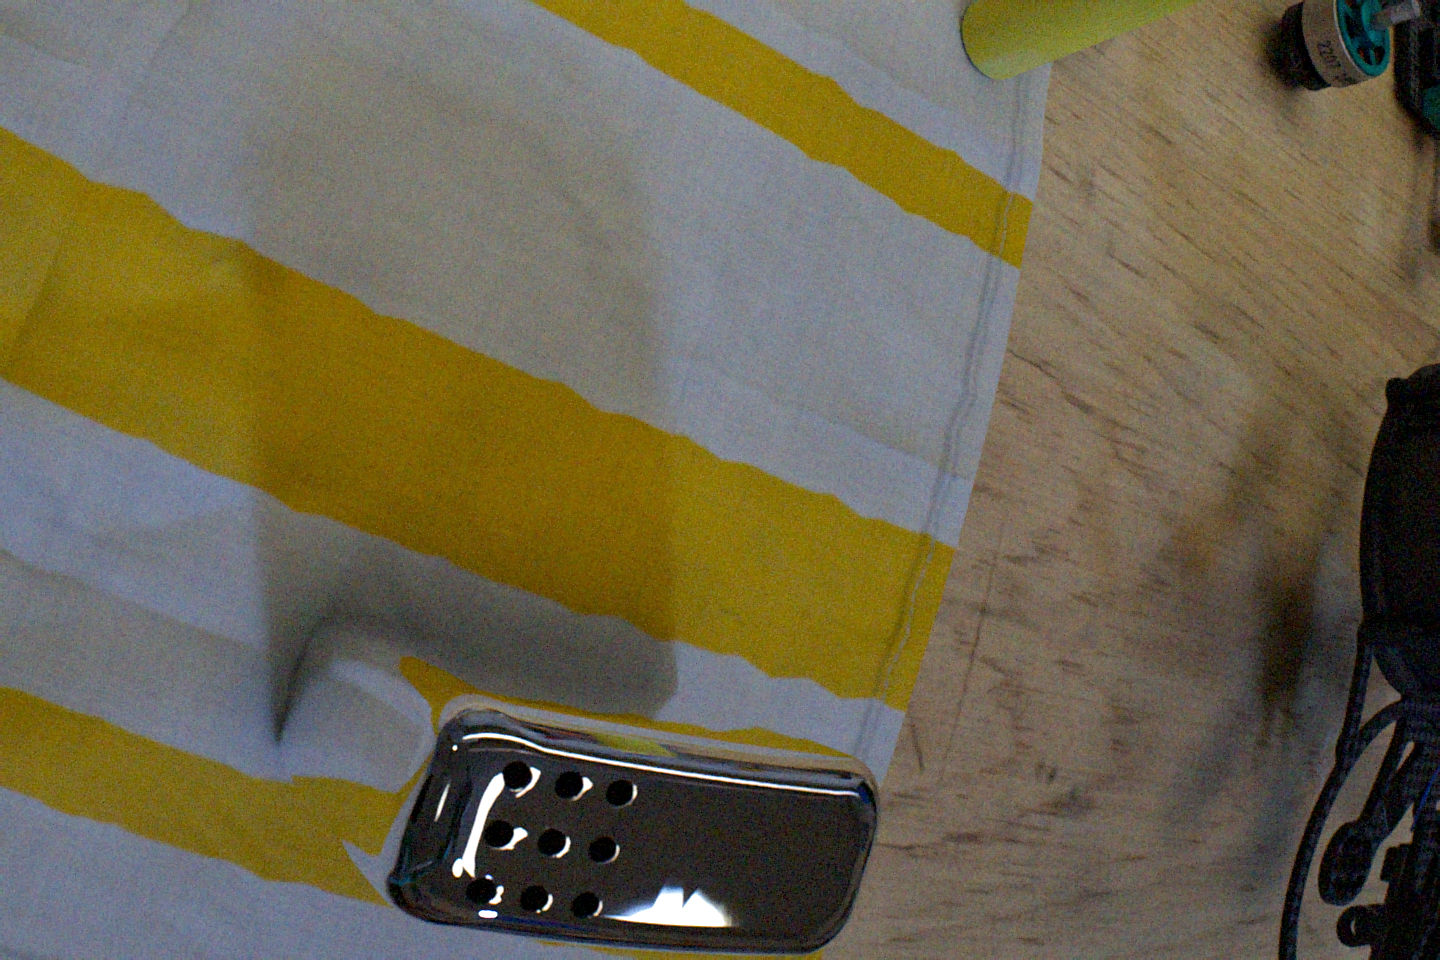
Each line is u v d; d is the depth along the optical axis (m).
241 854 0.147
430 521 0.175
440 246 0.190
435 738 0.112
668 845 0.112
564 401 0.189
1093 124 0.256
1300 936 0.212
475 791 0.108
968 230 0.231
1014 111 0.245
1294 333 0.266
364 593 0.167
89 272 0.167
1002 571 0.211
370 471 0.174
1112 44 0.267
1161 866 0.204
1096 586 0.219
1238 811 0.216
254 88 0.186
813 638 0.191
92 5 0.180
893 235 0.224
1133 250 0.250
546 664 0.166
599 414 0.191
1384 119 0.311
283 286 0.178
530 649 0.173
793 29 0.229
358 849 0.114
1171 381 0.243
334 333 0.179
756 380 0.203
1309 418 0.260
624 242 0.202
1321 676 0.238
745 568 0.191
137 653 0.152
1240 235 0.267
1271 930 0.209
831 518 0.200
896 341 0.217
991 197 0.236
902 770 0.190
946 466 0.212
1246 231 0.268
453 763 0.109
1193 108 0.273
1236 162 0.274
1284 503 0.248
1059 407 0.229
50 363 0.161
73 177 0.171
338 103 0.190
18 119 0.170
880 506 0.204
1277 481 0.249
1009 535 0.214
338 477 0.172
